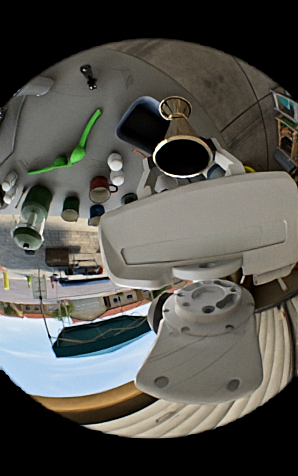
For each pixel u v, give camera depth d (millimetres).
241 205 60
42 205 280
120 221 101
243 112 485
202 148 74
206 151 66
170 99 73
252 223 57
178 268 76
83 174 354
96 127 219
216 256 70
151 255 93
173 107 76
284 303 634
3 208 208
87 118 178
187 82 296
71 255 2328
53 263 1790
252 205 56
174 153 96
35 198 253
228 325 51
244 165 1385
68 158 268
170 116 82
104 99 140
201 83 279
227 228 66
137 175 457
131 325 2906
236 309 59
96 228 1840
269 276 59
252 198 55
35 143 144
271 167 1439
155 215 87
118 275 98
